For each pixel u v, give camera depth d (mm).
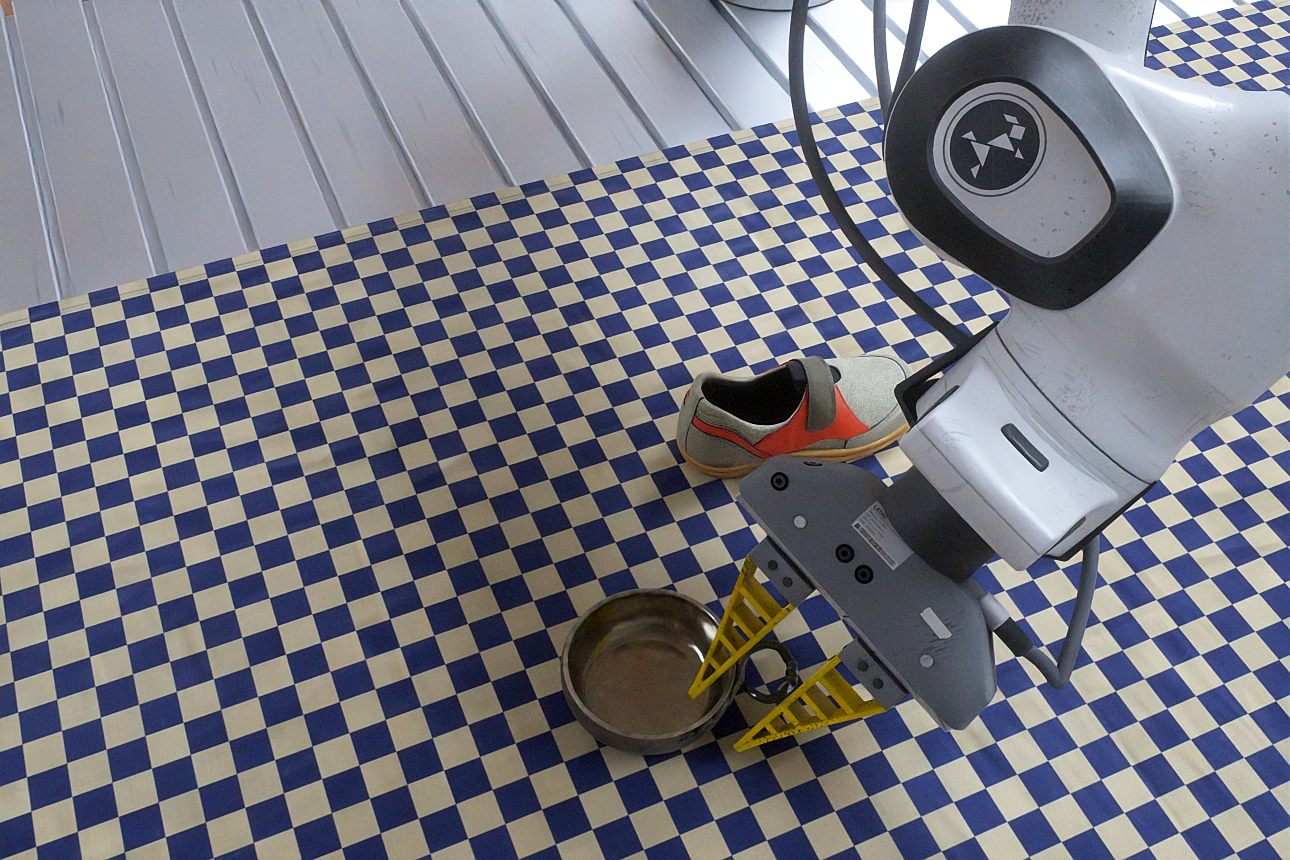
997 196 458
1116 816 586
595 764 595
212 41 964
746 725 610
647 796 586
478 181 867
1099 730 614
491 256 818
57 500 683
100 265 803
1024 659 638
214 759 591
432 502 690
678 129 912
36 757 589
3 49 950
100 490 689
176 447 709
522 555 670
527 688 620
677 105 930
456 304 789
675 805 583
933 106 470
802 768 597
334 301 787
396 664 626
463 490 696
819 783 592
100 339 761
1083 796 592
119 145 882
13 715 602
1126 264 454
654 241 832
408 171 891
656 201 858
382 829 572
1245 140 440
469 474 703
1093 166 443
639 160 886
